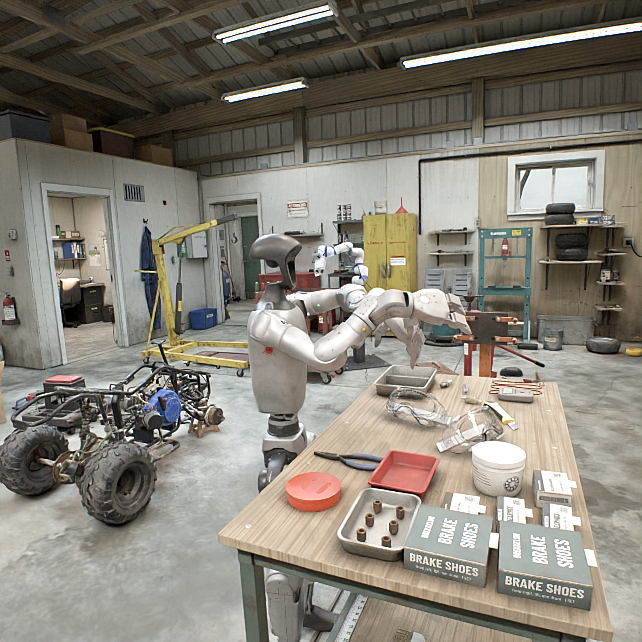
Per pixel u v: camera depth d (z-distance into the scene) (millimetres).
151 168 6594
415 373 1652
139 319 6495
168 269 7005
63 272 8727
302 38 6012
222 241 11116
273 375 1189
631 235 5214
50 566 1861
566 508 774
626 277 5306
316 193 6739
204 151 7628
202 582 1759
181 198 7213
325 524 802
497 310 5977
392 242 5948
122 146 6412
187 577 1789
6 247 5084
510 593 613
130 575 1805
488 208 5814
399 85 5978
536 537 675
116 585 1748
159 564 1869
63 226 8685
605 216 5135
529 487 888
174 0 4210
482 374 2602
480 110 5666
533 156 5486
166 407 2703
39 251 5065
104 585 1749
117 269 6080
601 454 2648
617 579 1656
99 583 1760
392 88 6021
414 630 1210
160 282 5338
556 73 5369
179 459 2836
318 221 6801
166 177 6885
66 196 8586
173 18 4346
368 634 1205
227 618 1576
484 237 5602
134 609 1624
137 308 6454
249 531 790
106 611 1614
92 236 8769
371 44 5140
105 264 8745
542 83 5482
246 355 5140
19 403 4010
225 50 6386
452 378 1625
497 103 5726
